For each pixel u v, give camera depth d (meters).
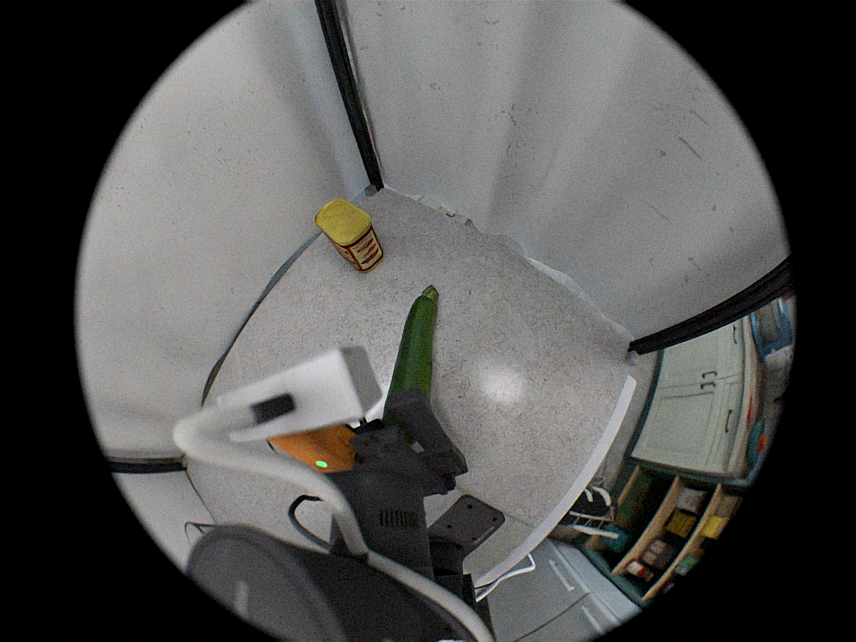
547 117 0.132
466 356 0.266
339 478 0.093
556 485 0.194
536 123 0.144
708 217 0.064
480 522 0.168
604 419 0.219
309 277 0.321
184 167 0.086
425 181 0.336
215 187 0.146
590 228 0.199
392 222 0.350
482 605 0.465
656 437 0.635
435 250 0.323
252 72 0.067
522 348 0.265
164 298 0.130
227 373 0.266
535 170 0.198
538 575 0.430
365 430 0.177
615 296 0.232
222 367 0.271
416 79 0.159
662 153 0.073
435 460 0.127
